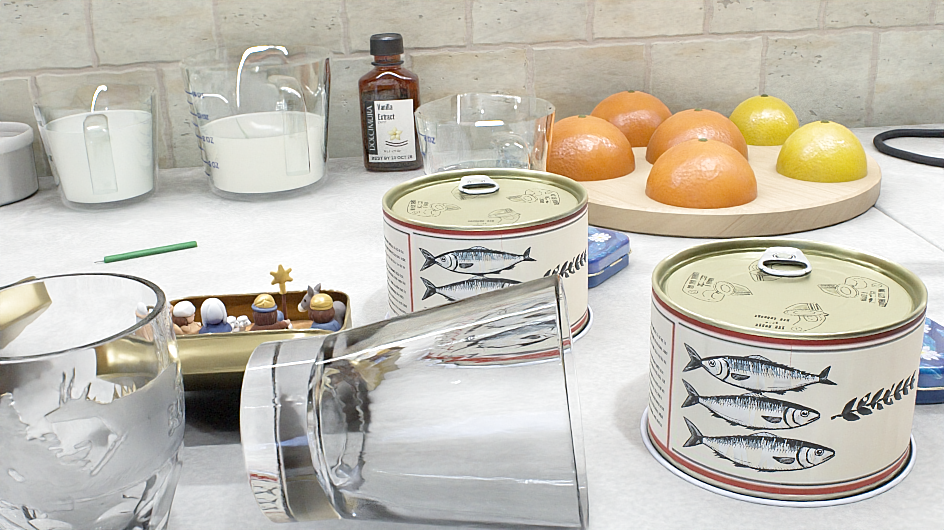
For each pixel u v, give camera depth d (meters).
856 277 0.412
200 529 0.371
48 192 0.804
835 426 0.363
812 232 0.652
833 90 0.898
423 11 0.839
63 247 0.676
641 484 0.389
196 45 0.829
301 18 0.831
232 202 0.760
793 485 0.371
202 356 0.406
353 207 0.737
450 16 0.843
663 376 0.396
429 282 0.490
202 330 0.479
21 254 0.666
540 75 0.867
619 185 0.701
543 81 0.869
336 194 0.769
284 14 0.828
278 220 0.714
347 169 0.836
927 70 0.901
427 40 0.847
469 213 0.510
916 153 0.799
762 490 0.375
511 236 0.476
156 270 0.629
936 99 0.911
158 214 0.738
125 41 0.822
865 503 0.371
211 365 0.405
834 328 0.367
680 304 0.392
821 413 0.361
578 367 0.485
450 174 0.564
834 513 0.367
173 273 0.623
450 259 0.481
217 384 0.444
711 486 0.383
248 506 0.384
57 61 0.821
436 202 0.529
